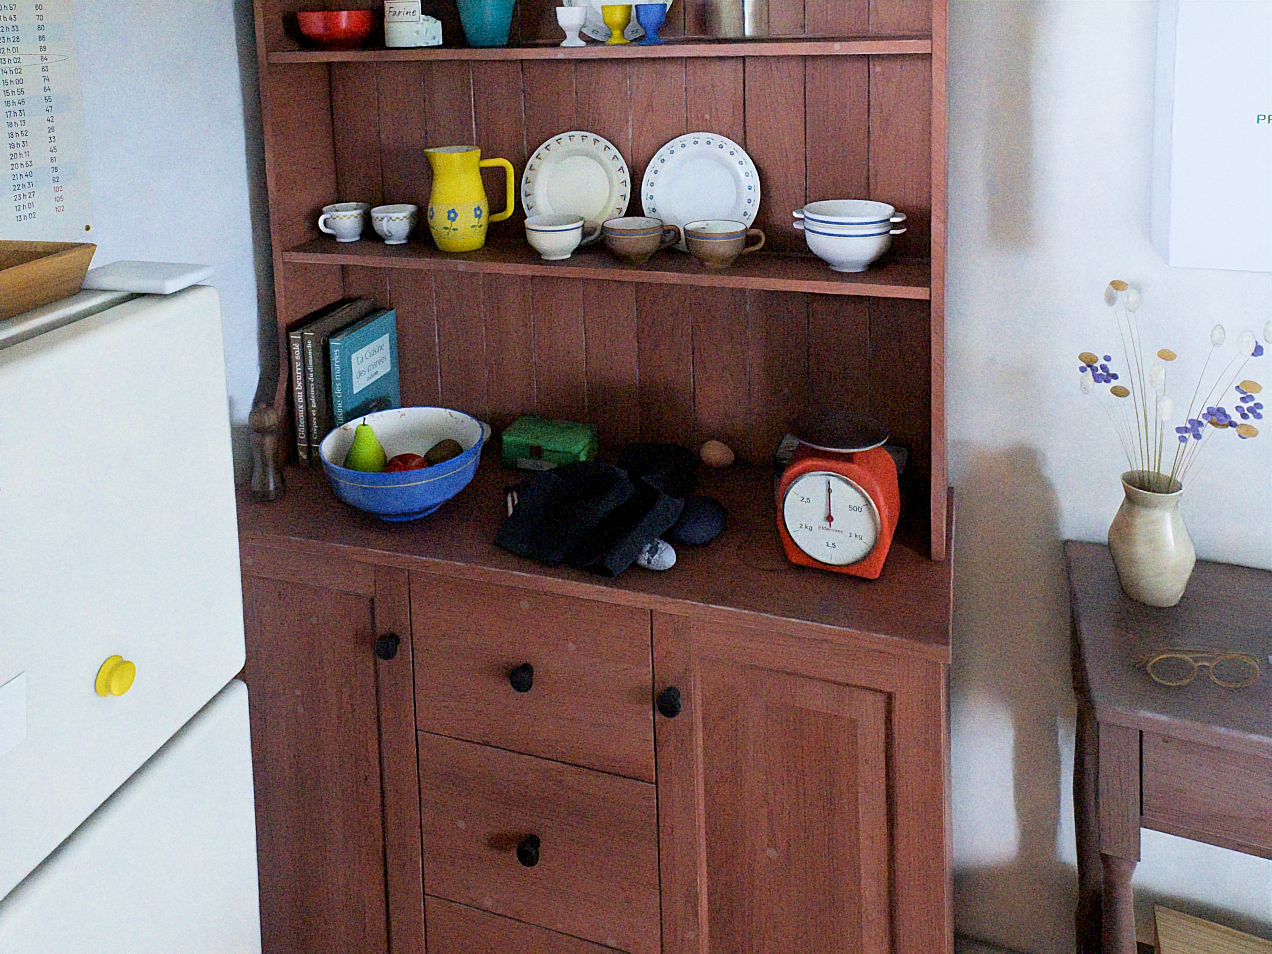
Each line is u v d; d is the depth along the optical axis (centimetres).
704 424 184.0
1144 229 159.2
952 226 168.3
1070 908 176.9
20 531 73.7
